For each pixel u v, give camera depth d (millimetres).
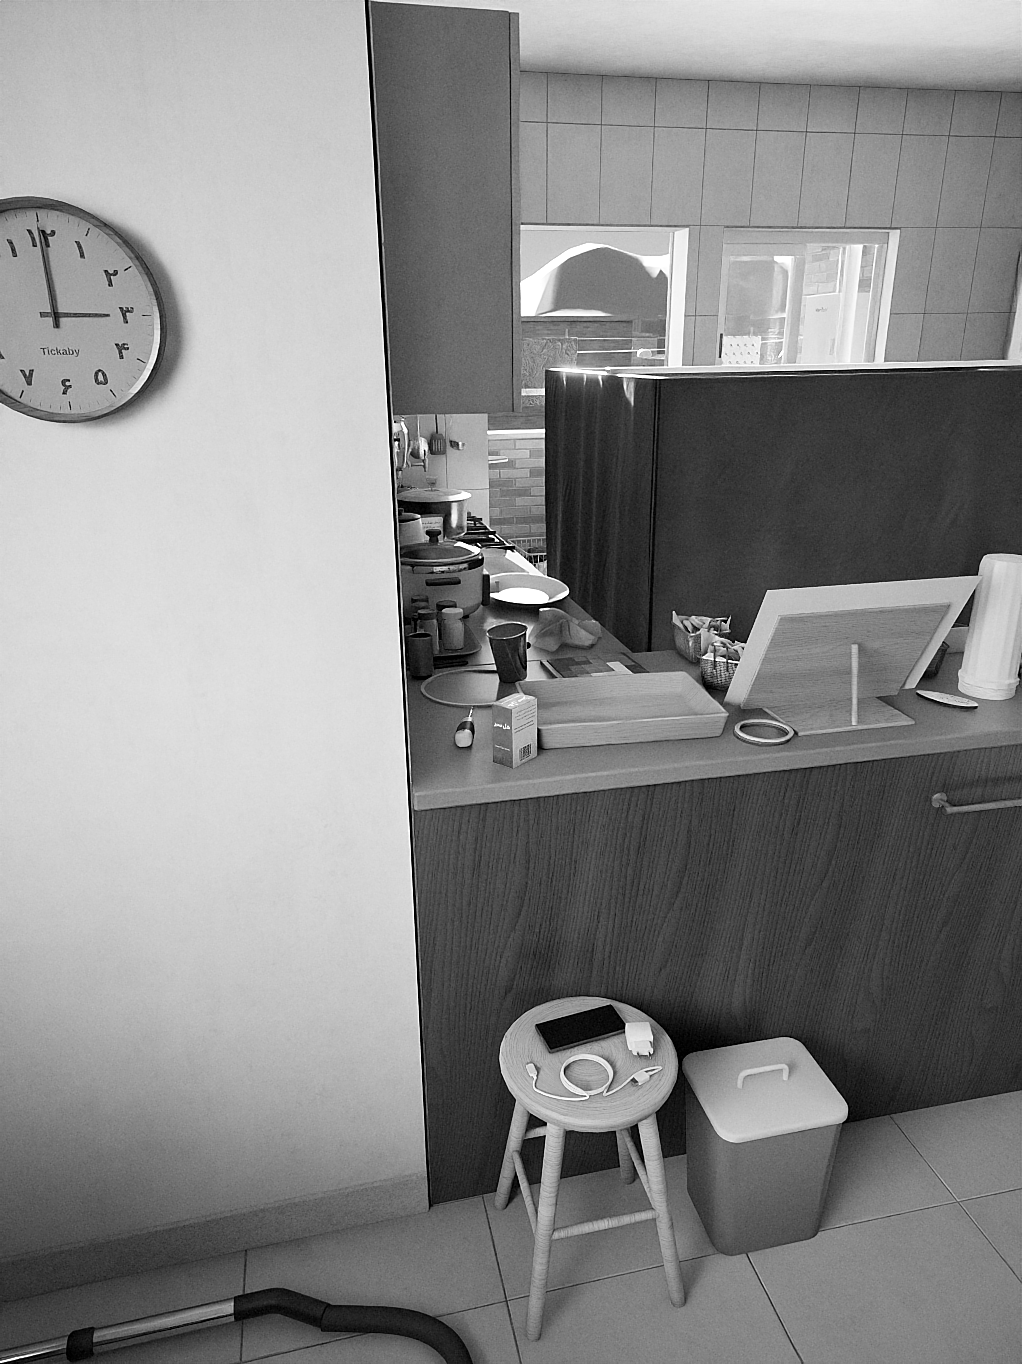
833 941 1866
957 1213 1837
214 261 1239
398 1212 1827
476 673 2093
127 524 1320
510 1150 1770
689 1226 1810
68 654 1360
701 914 1771
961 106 4651
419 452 4553
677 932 1773
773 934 1826
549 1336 1615
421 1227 1812
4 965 1494
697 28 3651
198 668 1408
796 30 3696
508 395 1968
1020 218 4904
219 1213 1742
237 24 1163
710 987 1835
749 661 1756
